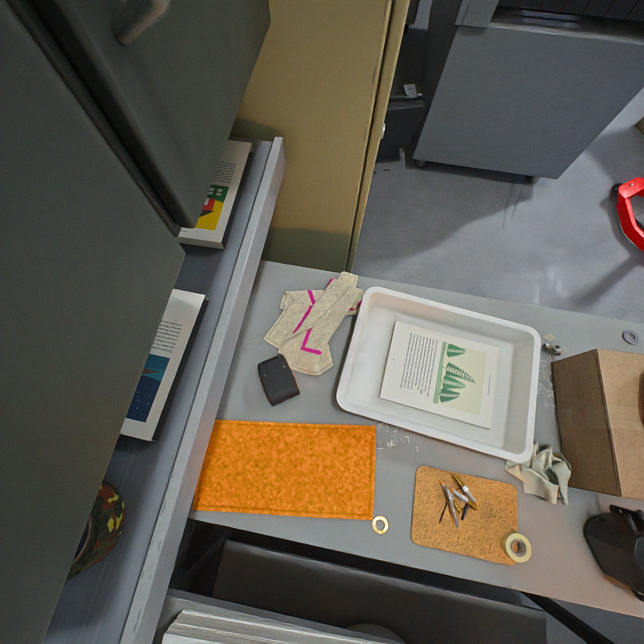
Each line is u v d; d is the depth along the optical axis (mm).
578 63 1471
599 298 1919
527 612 1155
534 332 831
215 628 655
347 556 1500
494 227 2082
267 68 555
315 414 838
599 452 698
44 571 216
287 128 657
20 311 167
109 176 210
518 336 859
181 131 281
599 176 2214
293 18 480
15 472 181
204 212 573
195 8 269
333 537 749
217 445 811
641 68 1445
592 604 706
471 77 1605
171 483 448
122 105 212
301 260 1149
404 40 2678
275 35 506
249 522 759
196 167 317
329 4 457
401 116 1800
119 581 415
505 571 726
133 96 218
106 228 215
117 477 454
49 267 179
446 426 824
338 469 792
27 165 158
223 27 320
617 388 708
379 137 653
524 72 1543
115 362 249
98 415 241
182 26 257
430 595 1172
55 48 181
